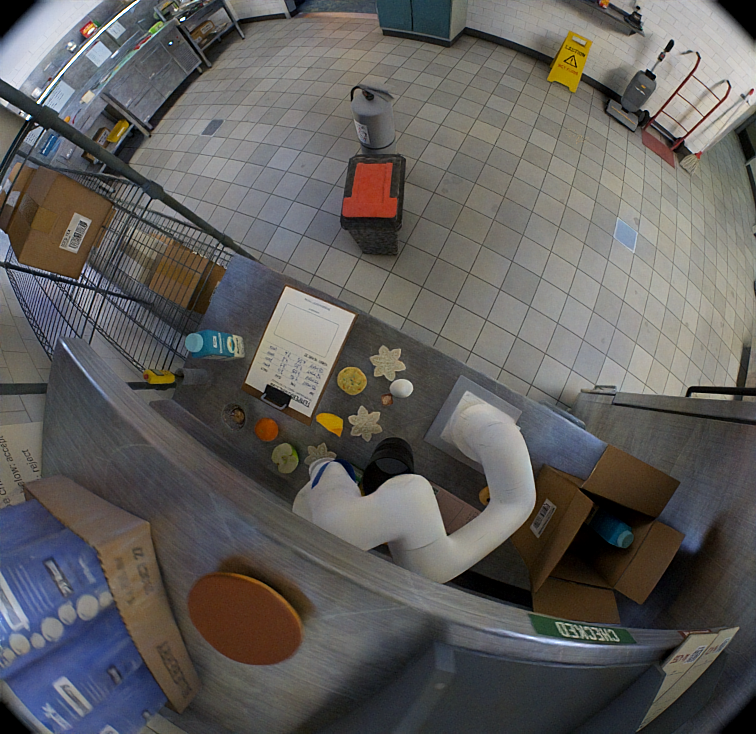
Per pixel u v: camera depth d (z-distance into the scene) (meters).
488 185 1.621
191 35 1.477
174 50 1.398
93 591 0.083
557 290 1.568
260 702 0.129
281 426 0.783
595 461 0.687
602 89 1.457
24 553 0.058
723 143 1.239
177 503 0.135
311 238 1.733
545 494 0.623
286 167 1.770
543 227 1.580
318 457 0.757
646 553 0.455
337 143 1.735
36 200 0.301
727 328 1.360
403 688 0.102
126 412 0.146
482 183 1.625
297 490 0.759
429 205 1.659
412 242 1.666
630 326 1.503
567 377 1.553
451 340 1.633
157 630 0.116
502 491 0.438
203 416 0.811
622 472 0.478
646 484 0.468
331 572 0.126
